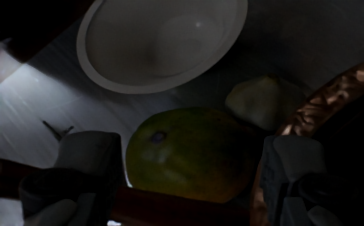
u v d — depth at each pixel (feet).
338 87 0.549
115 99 1.532
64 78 1.649
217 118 1.182
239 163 1.144
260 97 1.198
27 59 2.053
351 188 0.395
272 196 0.424
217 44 1.339
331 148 0.568
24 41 2.105
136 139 1.193
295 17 1.407
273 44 1.399
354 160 0.614
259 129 1.213
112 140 0.457
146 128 1.187
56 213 0.364
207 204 0.823
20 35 2.015
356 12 1.342
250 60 1.406
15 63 2.071
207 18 1.476
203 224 0.778
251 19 1.461
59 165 0.422
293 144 0.447
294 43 1.375
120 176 0.484
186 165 1.113
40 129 1.598
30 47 2.076
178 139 1.132
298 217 0.368
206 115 1.183
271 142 0.459
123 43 1.482
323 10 1.382
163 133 1.159
